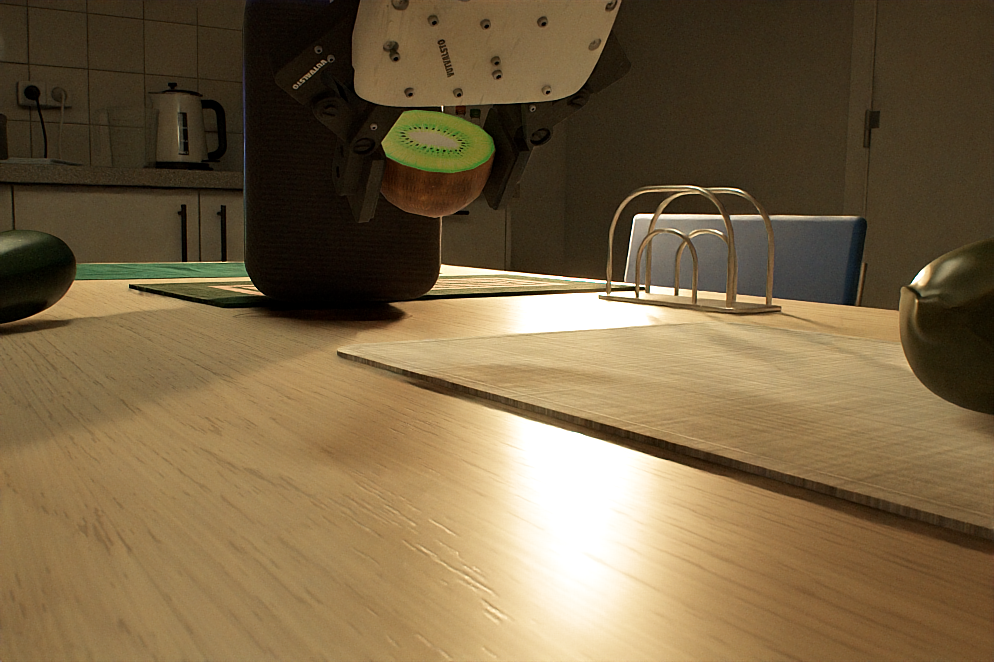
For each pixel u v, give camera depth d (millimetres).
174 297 737
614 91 3213
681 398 336
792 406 324
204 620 150
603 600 161
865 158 2384
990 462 250
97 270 1066
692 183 2922
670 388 356
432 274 667
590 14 348
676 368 405
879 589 167
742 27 2718
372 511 208
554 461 254
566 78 374
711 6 2816
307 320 592
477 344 472
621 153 3199
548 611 156
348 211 637
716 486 232
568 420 305
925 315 288
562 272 3513
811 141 2535
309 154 626
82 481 226
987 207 2117
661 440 271
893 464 246
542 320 617
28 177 2015
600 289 877
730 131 2779
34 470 235
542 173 3417
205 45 2737
